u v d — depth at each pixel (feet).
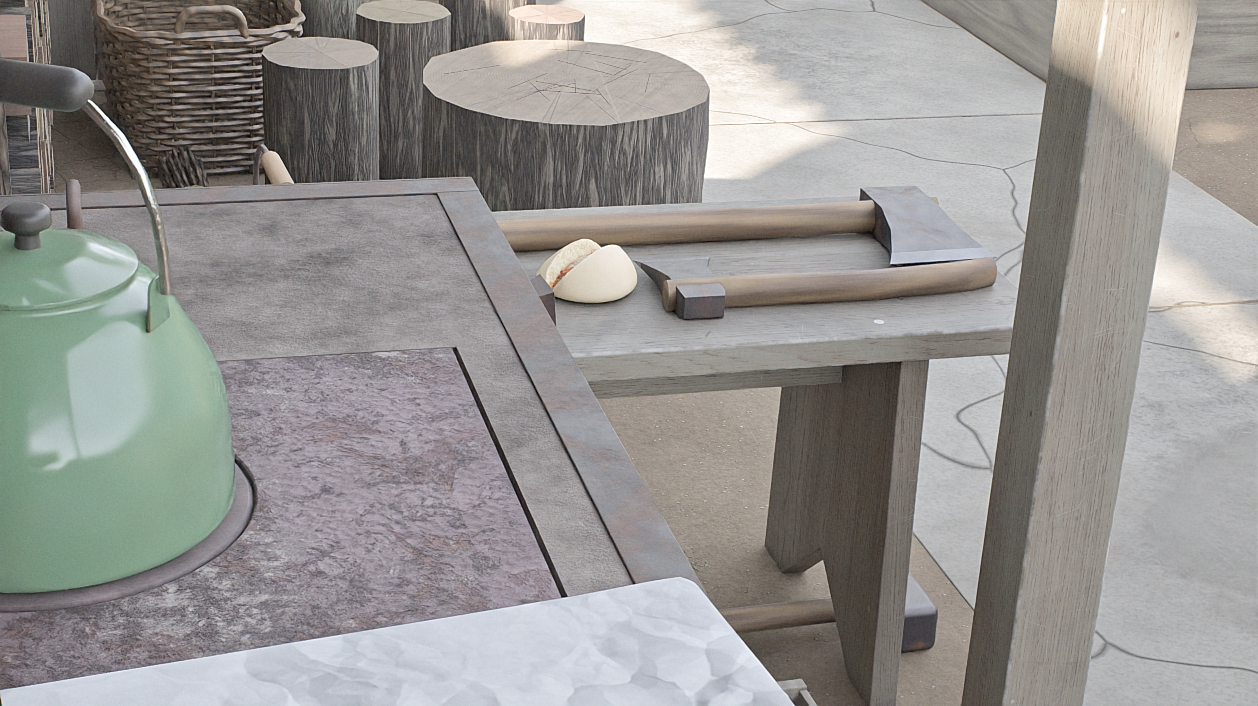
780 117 13.783
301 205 5.008
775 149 13.136
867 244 7.361
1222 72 14.929
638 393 7.159
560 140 9.175
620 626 3.262
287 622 3.241
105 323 3.273
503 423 3.947
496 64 9.969
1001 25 15.569
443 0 12.791
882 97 14.338
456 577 3.396
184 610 3.259
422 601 3.320
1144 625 7.904
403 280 4.593
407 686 3.077
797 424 7.855
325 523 3.542
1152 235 5.947
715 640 3.235
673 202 9.553
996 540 6.505
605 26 15.740
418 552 3.466
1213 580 8.255
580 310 6.666
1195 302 11.045
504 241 4.831
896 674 7.260
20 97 3.219
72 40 13.344
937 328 6.674
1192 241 11.928
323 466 3.738
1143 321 6.063
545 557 3.521
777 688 3.124
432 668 3.124
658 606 3.323
